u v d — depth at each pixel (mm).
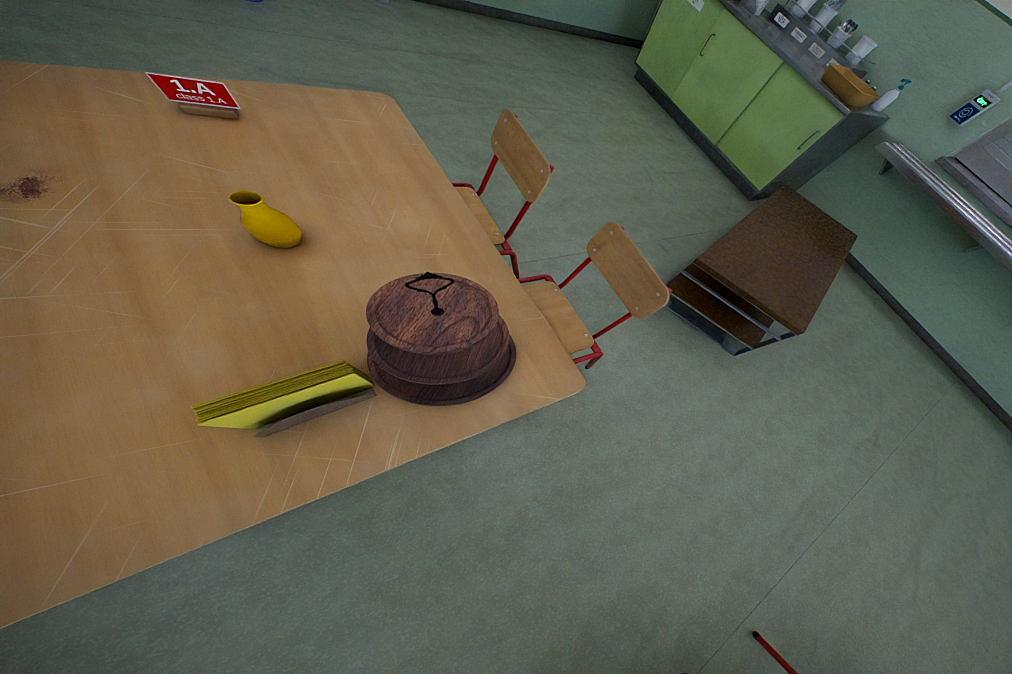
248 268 601
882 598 1406
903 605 1425
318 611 840
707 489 1361
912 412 2079
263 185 683
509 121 954
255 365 538
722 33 2200
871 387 2053
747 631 1164
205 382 507
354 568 899
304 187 713
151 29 1462
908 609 1424
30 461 414
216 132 702
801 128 2109
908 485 1770
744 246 1536
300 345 573
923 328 2505
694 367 1637
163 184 618
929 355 2475
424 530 987
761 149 2347
